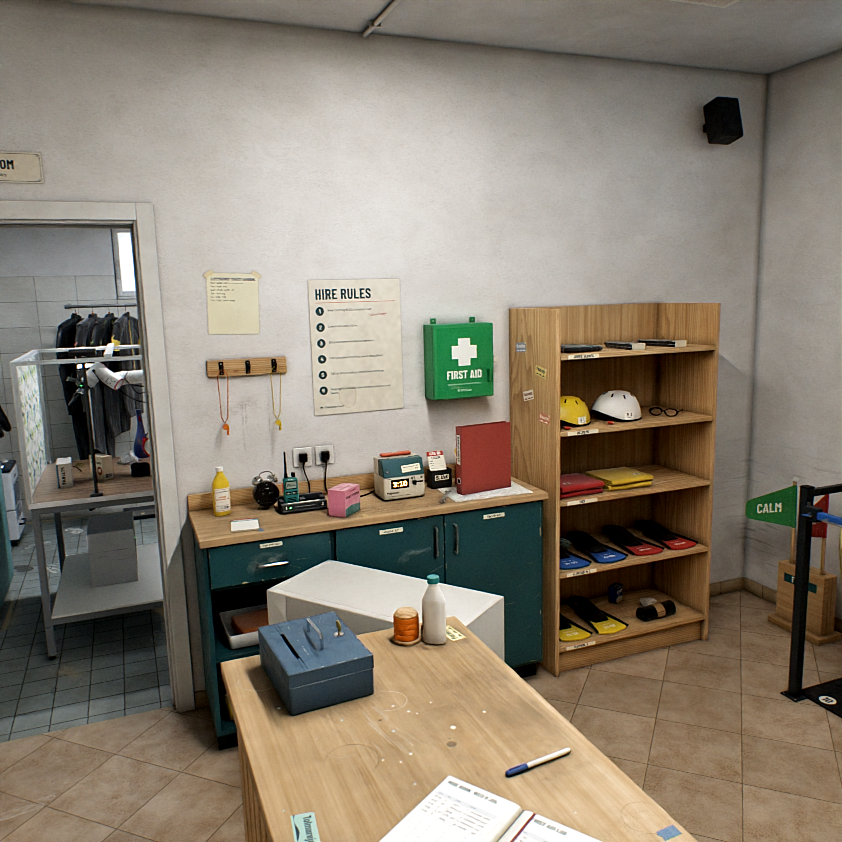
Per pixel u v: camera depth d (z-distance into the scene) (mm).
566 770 1364
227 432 3141
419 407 3514
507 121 3467
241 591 3311
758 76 3956
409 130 3302
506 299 3600
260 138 3076
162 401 3071
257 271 3149
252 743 1474
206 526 2958
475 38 3273
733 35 3327
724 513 4318
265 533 2865
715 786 2709
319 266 3243
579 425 3438
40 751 3034
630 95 3688
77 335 5605
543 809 1264
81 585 4186
